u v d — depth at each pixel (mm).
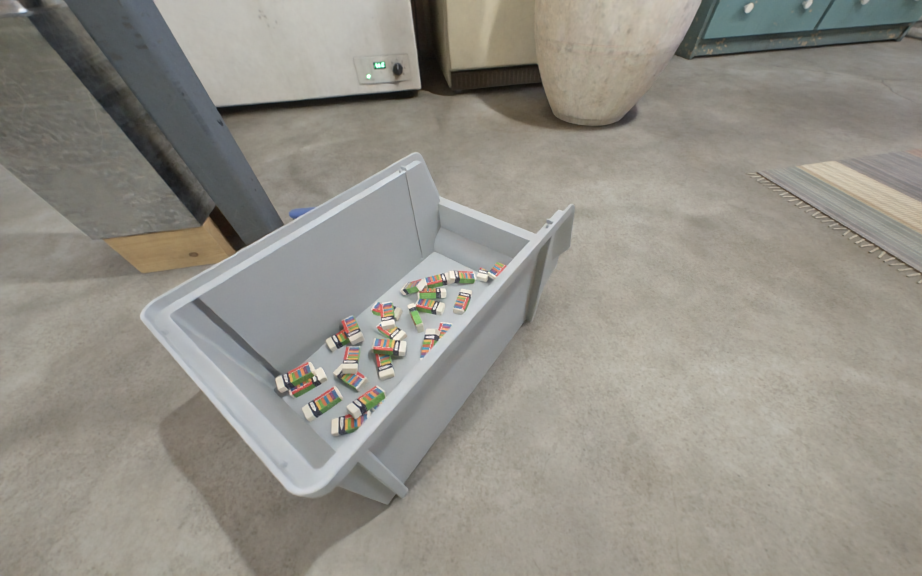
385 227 552
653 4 823
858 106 1217
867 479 407
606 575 353
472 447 444
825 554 360
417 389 278
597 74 971
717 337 552
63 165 514
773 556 360
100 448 456
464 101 1362
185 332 328
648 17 843
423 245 668
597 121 1136
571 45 939
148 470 435
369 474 309
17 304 645
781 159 960
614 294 623
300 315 485
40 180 524
